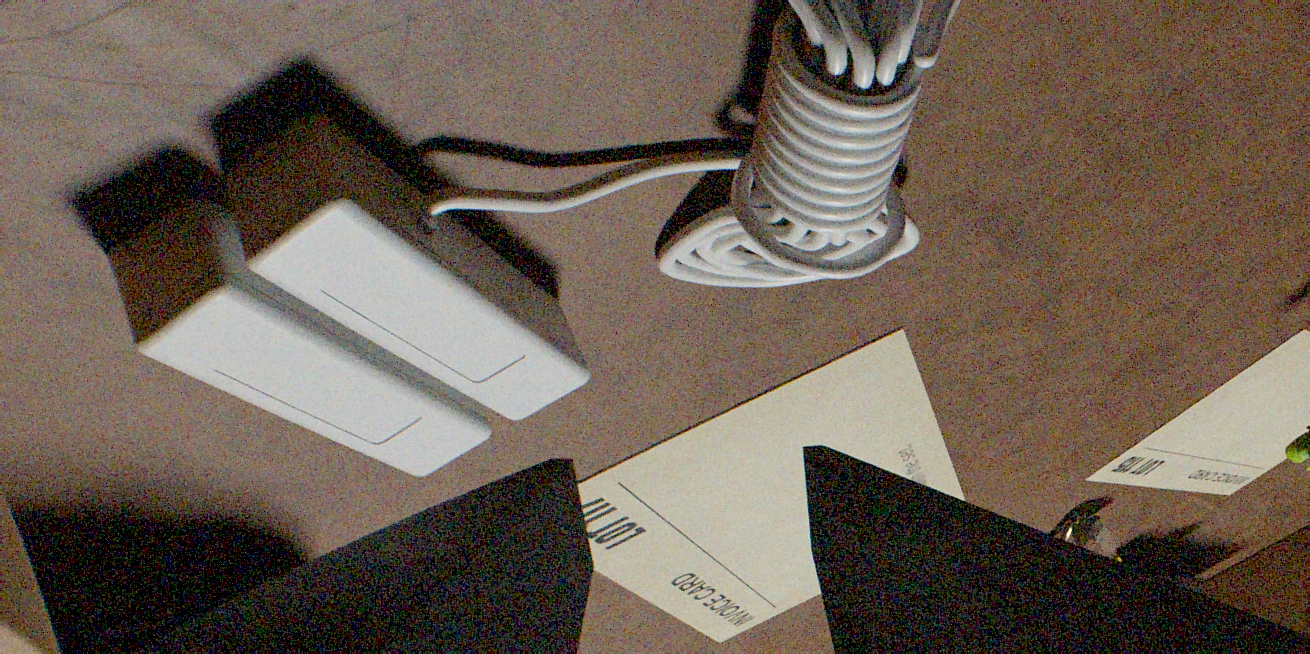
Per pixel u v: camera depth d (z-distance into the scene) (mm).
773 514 277
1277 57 202
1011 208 206
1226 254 268
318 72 109
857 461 92
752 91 150
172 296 111
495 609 75
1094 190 214
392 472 186
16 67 96
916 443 279
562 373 162
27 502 139
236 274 115
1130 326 279
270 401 133
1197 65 193
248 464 162
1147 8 173
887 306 217
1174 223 242
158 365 132
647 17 129
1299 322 335
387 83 116
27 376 122
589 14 124
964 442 295
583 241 160
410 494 195
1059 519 399
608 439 212
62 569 155
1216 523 528
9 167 102
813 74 135
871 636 74
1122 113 196
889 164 149
